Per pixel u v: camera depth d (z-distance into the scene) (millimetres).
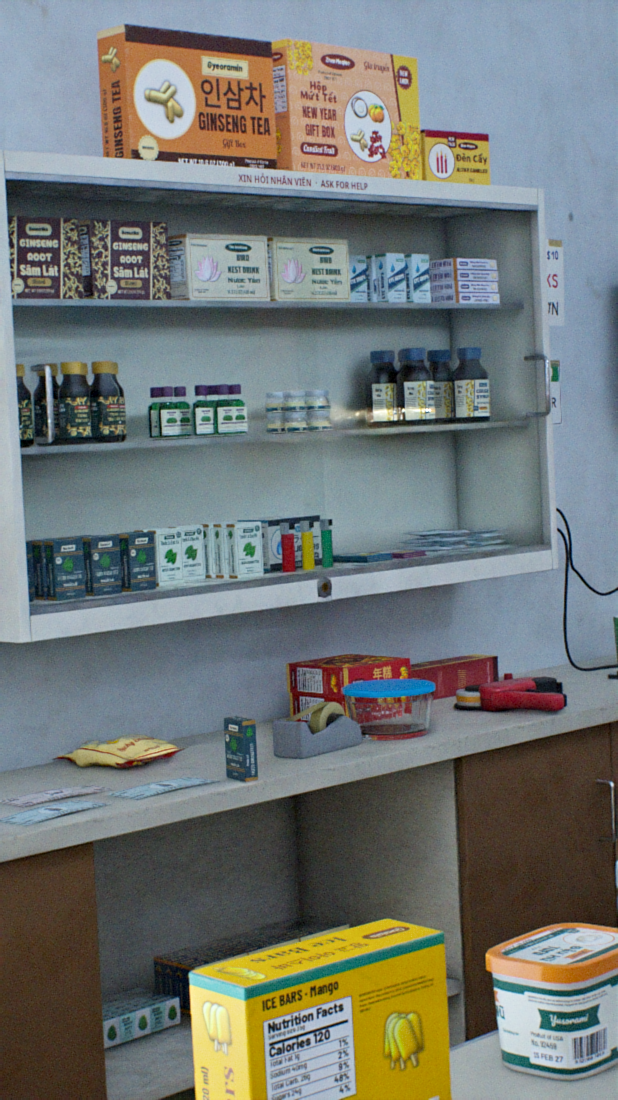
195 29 3313
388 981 1374
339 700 3331
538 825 3334
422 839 3271
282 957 1360
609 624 4123
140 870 3239
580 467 4049
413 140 3503
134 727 3241
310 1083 1329
